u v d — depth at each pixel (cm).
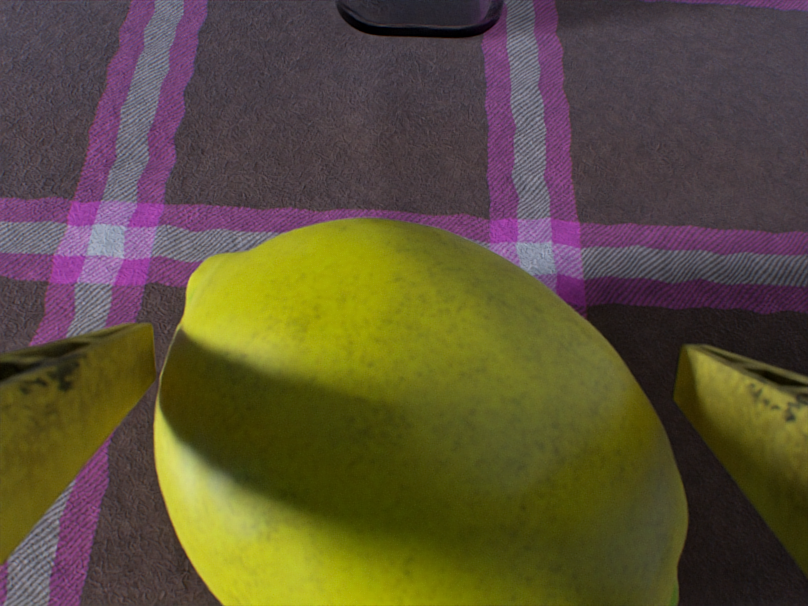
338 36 19.5
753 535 14.0
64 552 13.3
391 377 7.7
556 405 8.0
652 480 8.4
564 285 16.3
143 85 18.3
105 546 13.4
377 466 7.4
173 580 13.2
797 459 6.7
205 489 8.3
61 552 13.3
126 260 16.1
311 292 8.6
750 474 7.6
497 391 7.9
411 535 7.3
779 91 19.2
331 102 18.4
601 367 8.8
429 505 7.3
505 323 8.4
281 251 9.6
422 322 8.2
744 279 16.5
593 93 18.8
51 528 13.5
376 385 7.7
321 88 18.6
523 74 19.1
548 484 7.5
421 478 7.3
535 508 7.4
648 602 8.3
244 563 8.0
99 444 8.2
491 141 18.0
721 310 16.2
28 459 6.6
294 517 7.6
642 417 8.8
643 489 8.3
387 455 7.4
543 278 16.3
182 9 19.7
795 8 20.8
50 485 7.1
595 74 19.2
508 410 7.8
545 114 18.4
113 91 18.2
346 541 7.4
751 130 18.5
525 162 17.8
